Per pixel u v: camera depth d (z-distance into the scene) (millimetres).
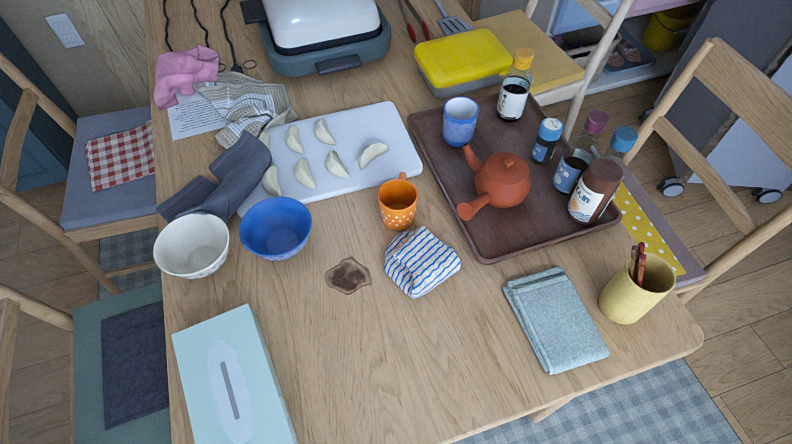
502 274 771
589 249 795
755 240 964
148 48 1127
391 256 774
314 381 677
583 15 1626
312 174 879
